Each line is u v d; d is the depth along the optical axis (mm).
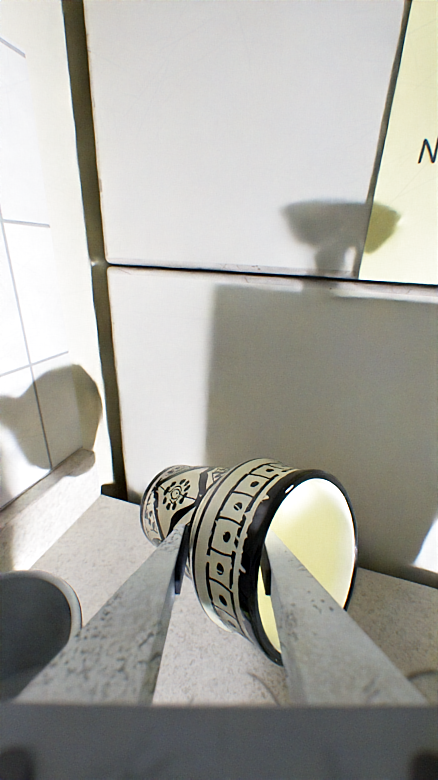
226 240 252
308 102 205
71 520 320
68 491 309
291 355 270
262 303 261
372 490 293
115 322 310
